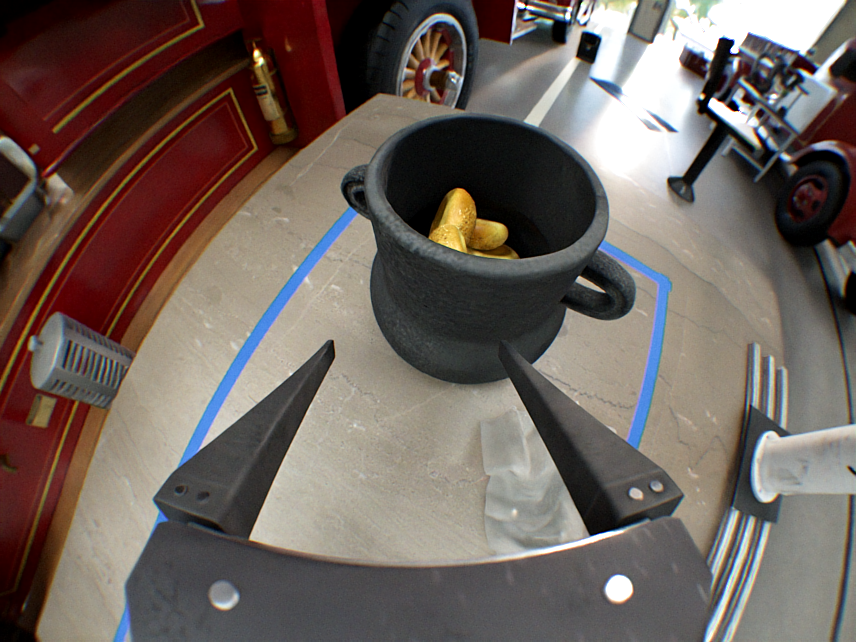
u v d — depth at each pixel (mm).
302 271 423
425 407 349
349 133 568
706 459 302
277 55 538
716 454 303
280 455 92
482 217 381
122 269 535
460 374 283
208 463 67
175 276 679
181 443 314
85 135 267
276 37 480
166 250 669
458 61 1205
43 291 305
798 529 615
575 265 166
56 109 183
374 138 556
